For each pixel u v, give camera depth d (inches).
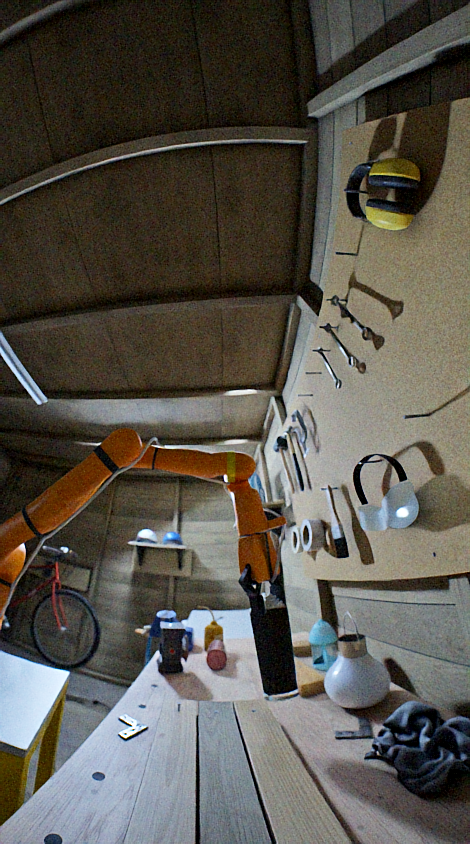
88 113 20.53
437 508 7.82
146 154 24.51
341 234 18.55
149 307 37.83
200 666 13.21
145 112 20.79
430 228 8.39
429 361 10.14
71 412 66.19
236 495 18.67
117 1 9.69
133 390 56.51
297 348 40.63
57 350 49.34
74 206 29.46
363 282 16.66
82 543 74.57
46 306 41.67
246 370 49.59
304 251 30.31
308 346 35.59
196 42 14.03
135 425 67.59
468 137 3.73
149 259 35.02
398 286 12.42
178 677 10.95
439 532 7.05
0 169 24.45
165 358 48.75
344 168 14.85
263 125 20.84
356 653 6.51
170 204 29.25
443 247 7.83
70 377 55.19
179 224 31.13
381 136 9.26
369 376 16.98
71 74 16.47
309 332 34.78
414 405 11.43
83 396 57.25
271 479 59.54
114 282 37.94
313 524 22.96
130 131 22.52
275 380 50.86
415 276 10.60
